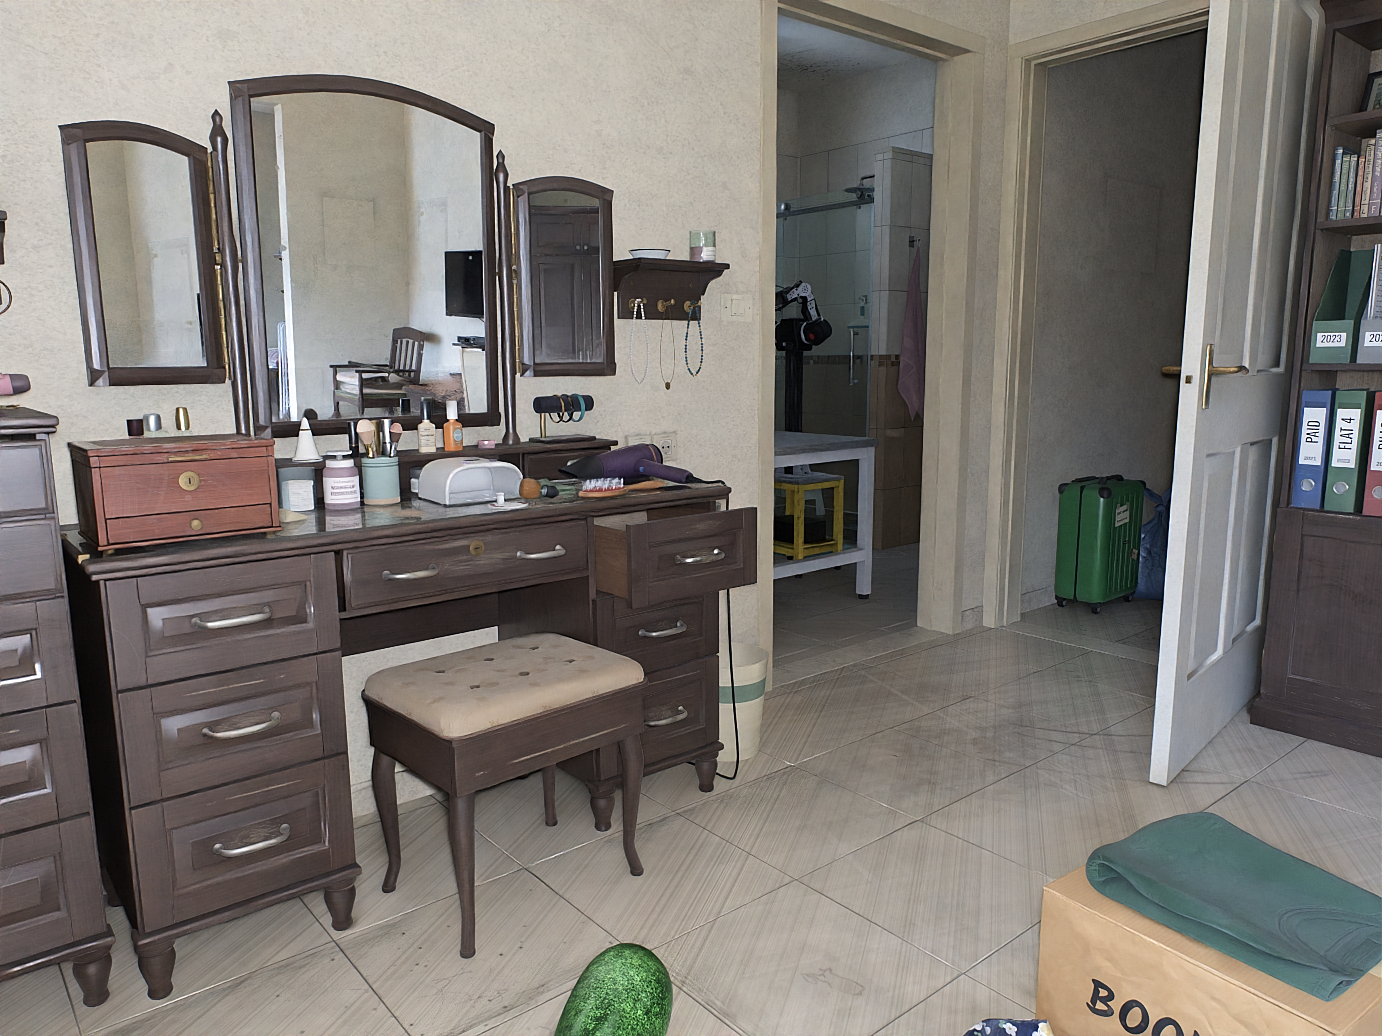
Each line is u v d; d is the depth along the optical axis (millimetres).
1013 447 3734
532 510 1949
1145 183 4265
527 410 2448
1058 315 3953
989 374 3699
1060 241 3894
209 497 1589
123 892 1693
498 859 2088
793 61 5897
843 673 3294
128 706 1538
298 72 2007
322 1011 1606
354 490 1947
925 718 2883
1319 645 2660
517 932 1822
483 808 2326
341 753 1781
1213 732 2692
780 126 6530
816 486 4703
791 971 1701
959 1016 1582
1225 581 2637
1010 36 3507
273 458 1646
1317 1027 1166
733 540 2156
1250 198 2396
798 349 4665
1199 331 2217
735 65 2732
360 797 2284
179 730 1593
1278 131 2537
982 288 3602
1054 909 1452
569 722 1837
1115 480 4126
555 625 2226
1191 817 1558
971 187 3463
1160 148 4310
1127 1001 1365
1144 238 4320
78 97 1775
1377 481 2512
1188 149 4475
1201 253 2194
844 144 6341
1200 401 2257
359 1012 1603
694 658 2297
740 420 2914
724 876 2013
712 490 2243
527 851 2121
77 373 1827
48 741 1518
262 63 1962
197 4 1876
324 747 1750
